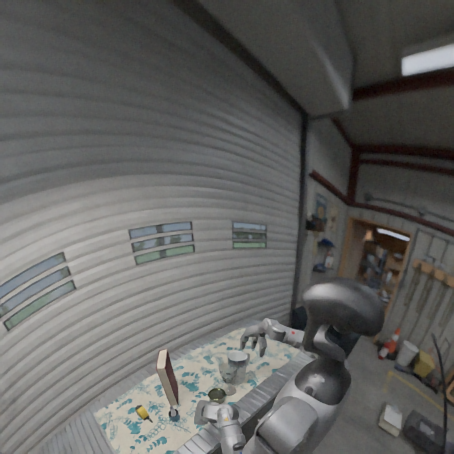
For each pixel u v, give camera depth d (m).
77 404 0.952
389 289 3.201
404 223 0.994
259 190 0.744
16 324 0.454
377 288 3.681
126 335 0.969
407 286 1.636
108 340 0.902
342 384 0.312
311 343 0.283
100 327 0.823
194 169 0.448
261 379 0.937
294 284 1.776
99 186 0.295
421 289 1.489
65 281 0.532
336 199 1.160
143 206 0.508
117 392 0.947
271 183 0.724
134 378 0.993
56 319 0.610
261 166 0.571
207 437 0.741
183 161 0.380
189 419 0.796
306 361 1.036
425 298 1.449
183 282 1.000
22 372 0.591
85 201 0.316
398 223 1.056
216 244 0.943
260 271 1.345
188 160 0.384
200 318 1.281
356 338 1.461
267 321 0.597
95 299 0.706
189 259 0.915
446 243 0.756
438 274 1.122
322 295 0.209
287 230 1.175
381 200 0.951
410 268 1.415
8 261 0.258
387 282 3.237
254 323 1.357
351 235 1.774
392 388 1.961
